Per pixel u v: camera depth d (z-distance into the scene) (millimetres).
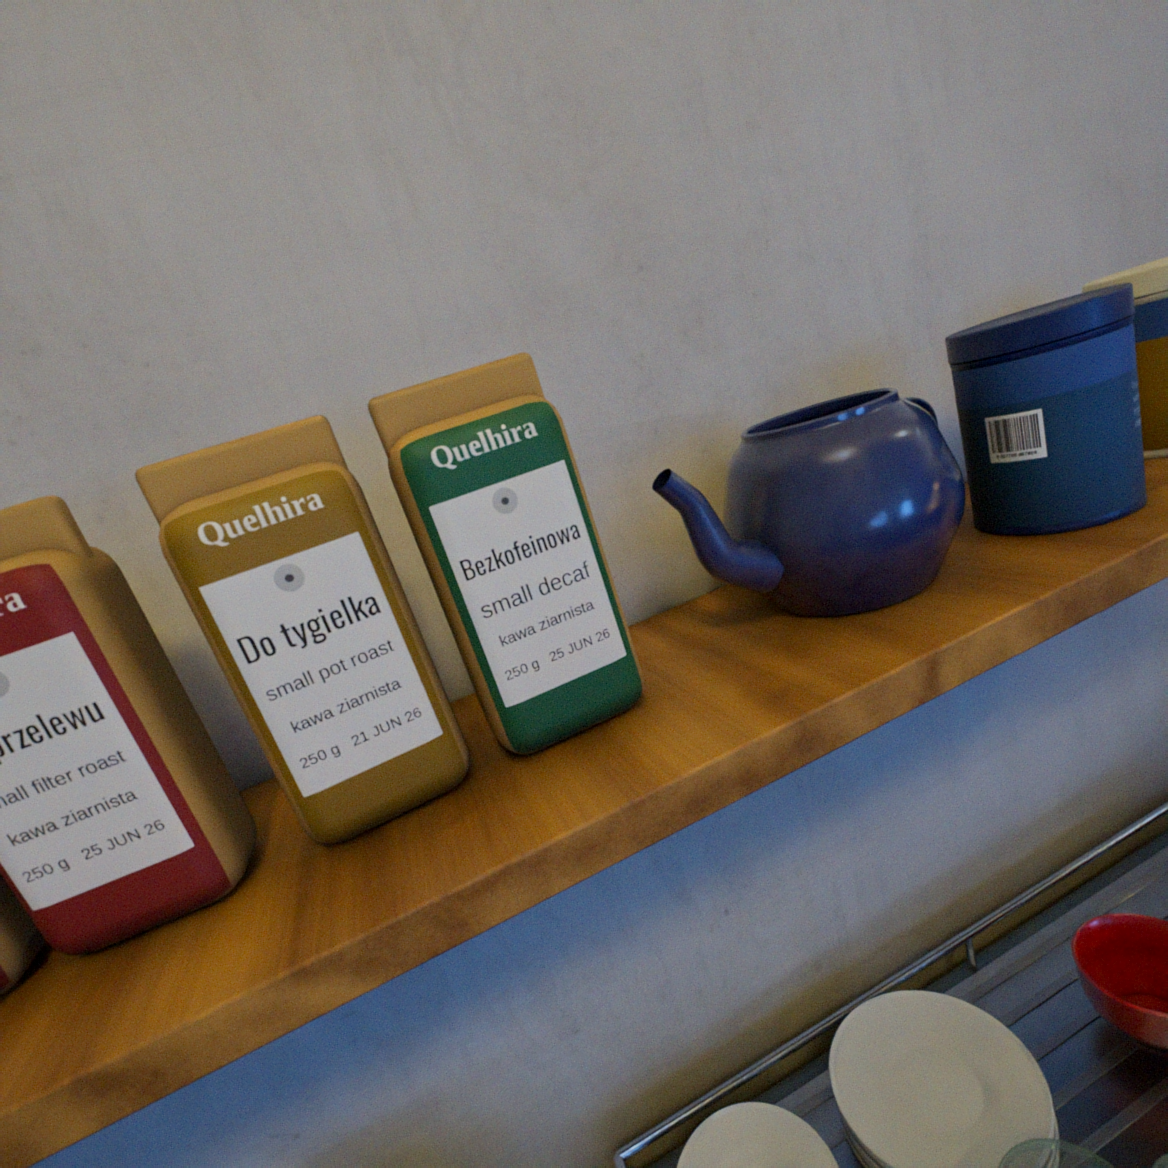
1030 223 536
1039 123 522
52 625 251
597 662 327
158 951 276
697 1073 581
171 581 388
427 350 410
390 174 387
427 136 390
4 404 350
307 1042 463
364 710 296
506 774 326
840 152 474
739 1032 588
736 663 363
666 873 534
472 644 310
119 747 266
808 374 496
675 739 307
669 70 427
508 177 408
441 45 384
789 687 319
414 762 308
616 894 522
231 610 270
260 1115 462
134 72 343
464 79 391
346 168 380
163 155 353
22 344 348
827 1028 548
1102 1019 524
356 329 396
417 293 403
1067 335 354
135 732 268
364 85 376
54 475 362
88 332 355
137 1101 230
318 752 291
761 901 570
